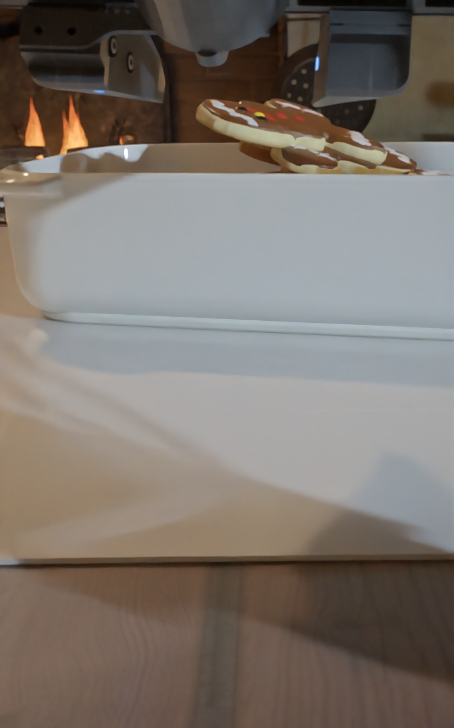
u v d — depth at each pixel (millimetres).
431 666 327
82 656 337
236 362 615
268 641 342
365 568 386
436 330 644
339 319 655
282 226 643
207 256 661
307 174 632
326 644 340
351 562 391
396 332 651
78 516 427
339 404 543
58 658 337
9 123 4180
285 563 391
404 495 438
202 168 818
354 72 502
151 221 664
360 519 418
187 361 620
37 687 322
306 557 391
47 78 515
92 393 570
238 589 374
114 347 651
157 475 464
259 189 640
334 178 627
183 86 4164
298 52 3538
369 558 390
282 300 657
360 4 496
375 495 438
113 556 394
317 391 563
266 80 4157
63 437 510
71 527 418
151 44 567
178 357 628
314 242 641
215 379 587
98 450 493
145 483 456
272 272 653
